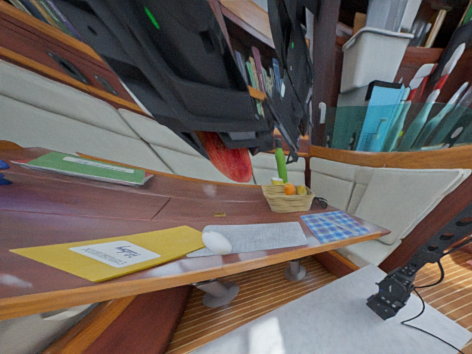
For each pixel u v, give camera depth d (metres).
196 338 0.815
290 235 0.487
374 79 1.012
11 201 0.438
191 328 0.853
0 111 0.941
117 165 0.697
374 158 0.981
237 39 1.113
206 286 0.849
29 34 0.897
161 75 0.150
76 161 0.637
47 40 0.907
